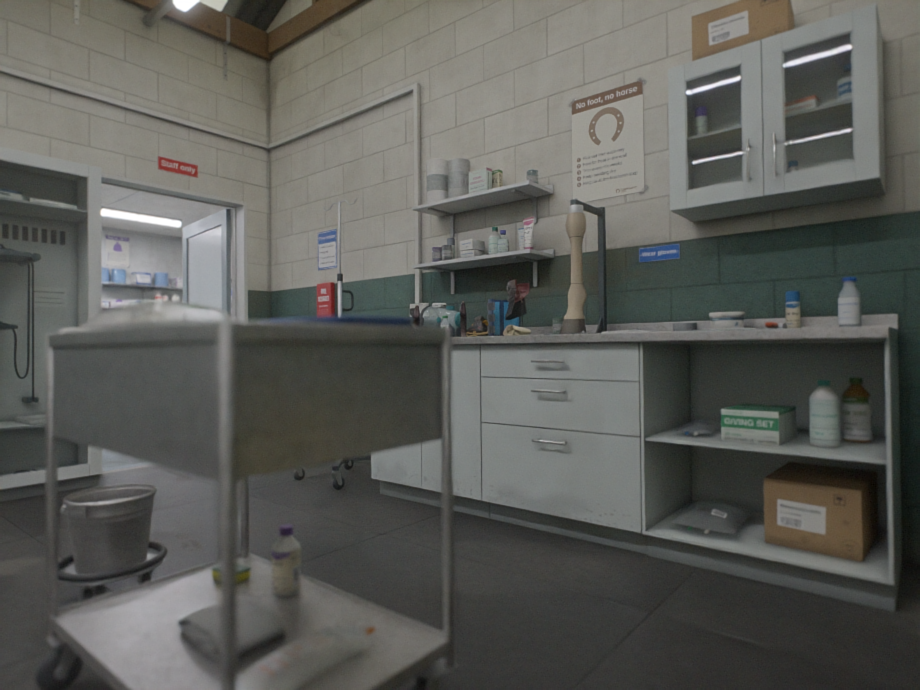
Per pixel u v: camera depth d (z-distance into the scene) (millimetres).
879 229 2252
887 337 1736
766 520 2104
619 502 2318
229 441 891
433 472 2963
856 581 1856
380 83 4085
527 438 2599
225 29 4634
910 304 2191
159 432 1050
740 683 1424
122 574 1884
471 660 1542
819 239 2380
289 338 981
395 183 3985
